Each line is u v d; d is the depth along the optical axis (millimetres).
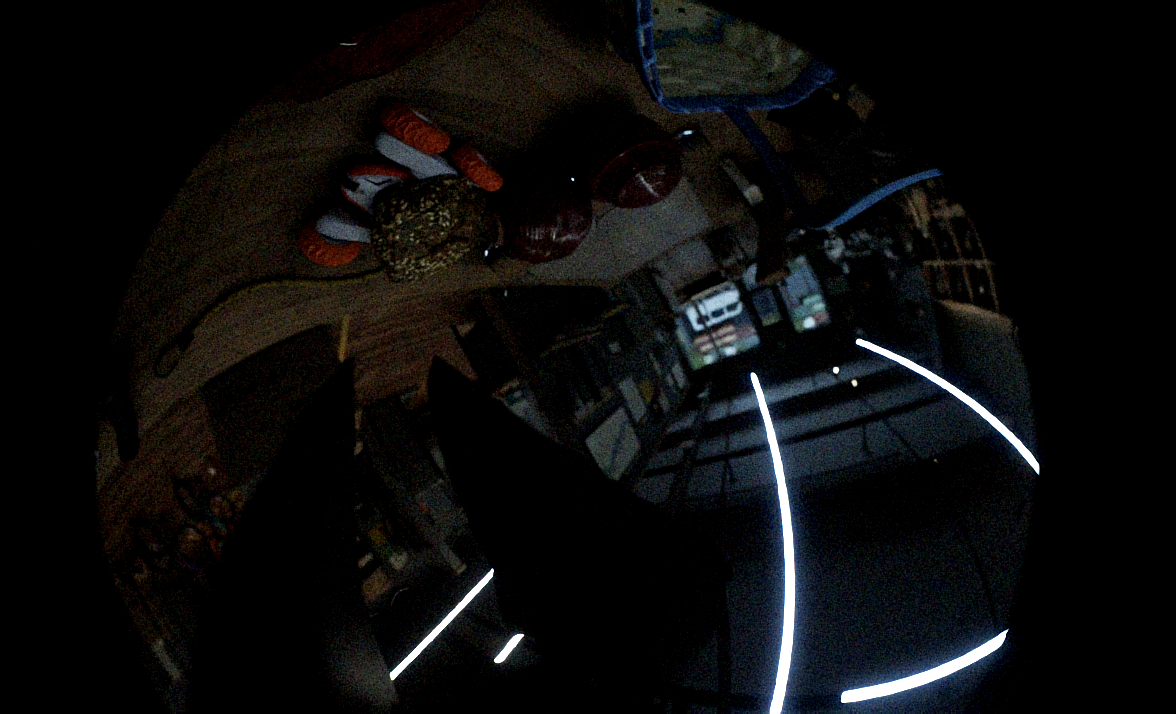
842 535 2019
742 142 162
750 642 1874
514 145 147
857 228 146
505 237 218
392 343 1912
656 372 4059
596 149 136
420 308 1699
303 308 188
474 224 176
